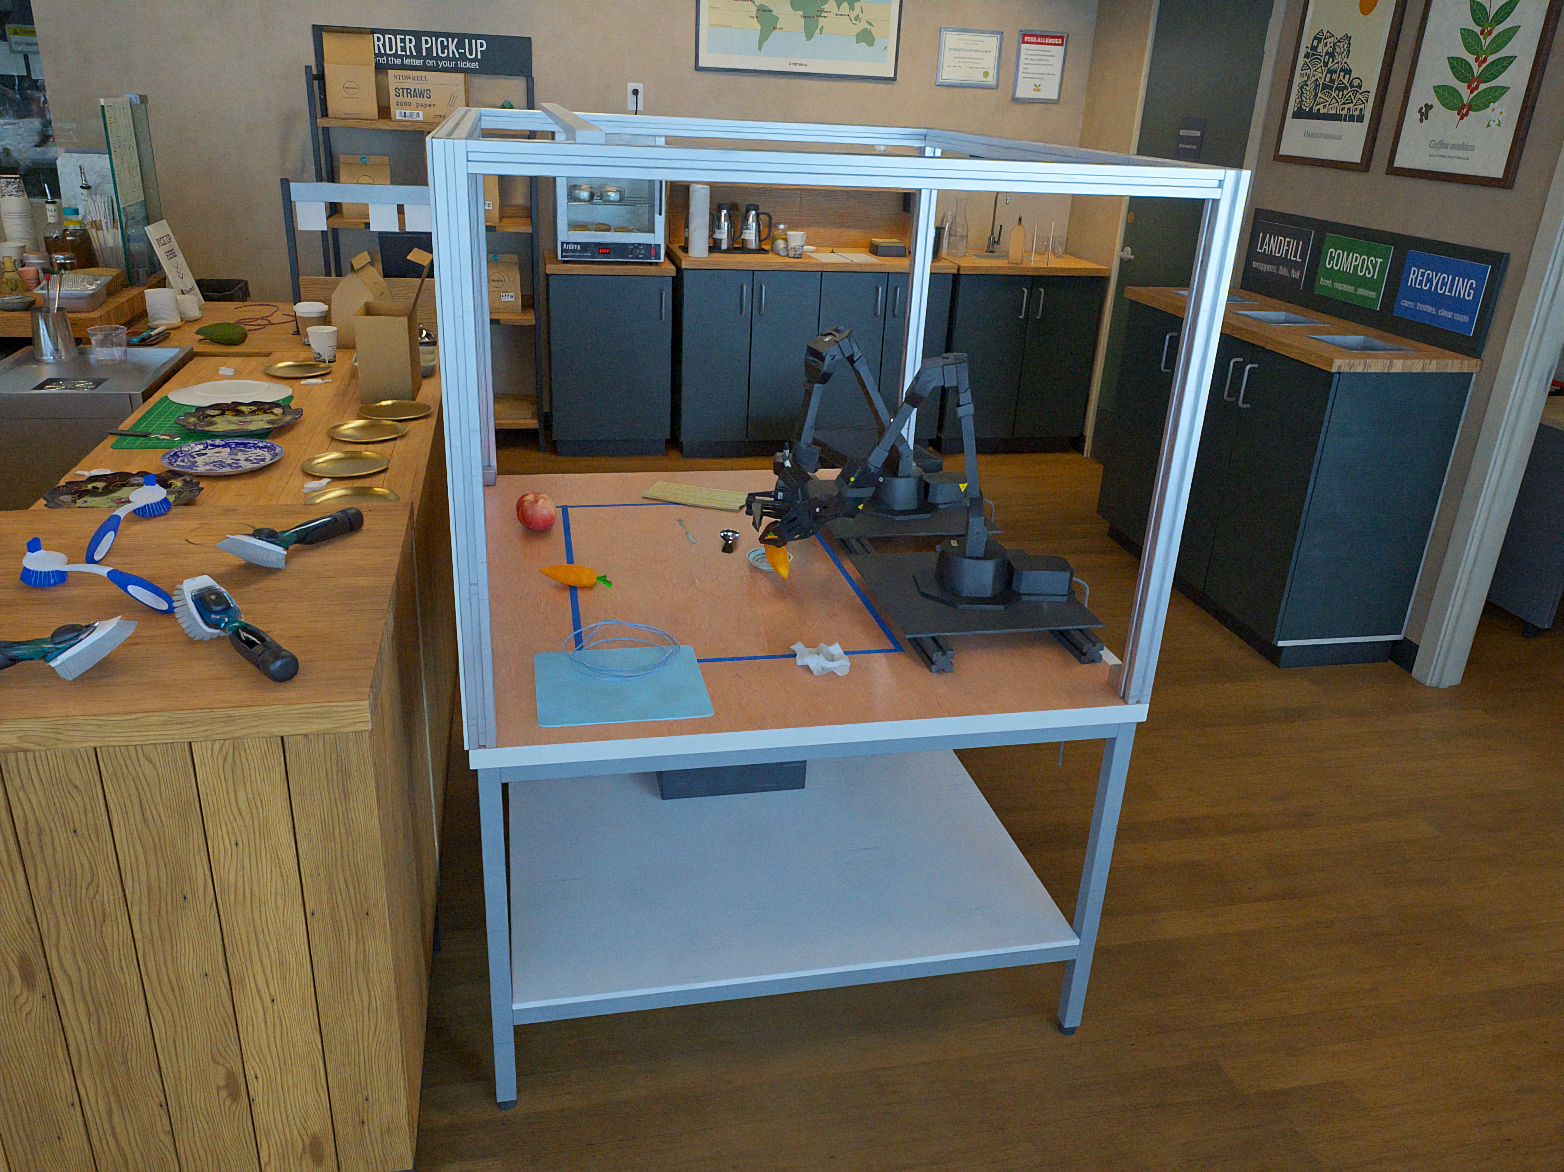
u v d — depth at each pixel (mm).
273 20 4956
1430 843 2905
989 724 1915
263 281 5337
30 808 1434
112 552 1837
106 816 1459
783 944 2107
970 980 2376
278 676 1467
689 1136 1992
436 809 2431
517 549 2468
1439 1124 2094
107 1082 1608
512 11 5126
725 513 2737
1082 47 5686
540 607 2206
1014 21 5575
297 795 1501
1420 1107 2128
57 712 1387
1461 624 3618
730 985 2024
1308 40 4130
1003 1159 1980
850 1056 2174
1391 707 3564
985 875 2322
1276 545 3671
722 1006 2276
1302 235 4187
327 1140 1724
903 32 5491
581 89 5302
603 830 2400
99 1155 1651
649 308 5265
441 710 2667
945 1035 2234
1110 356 5637
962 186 1567
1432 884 2750
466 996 2268
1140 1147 2016
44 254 3692
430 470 2555
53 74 4869
